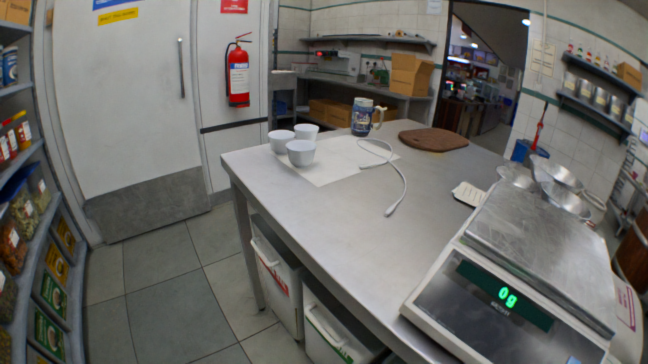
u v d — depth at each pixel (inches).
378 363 32.32
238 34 52.64
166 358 28.17
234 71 51.77
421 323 8.56
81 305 27.40
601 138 37.24
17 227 16.39
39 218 23.93
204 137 60.17
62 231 32.49
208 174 65.64
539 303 6.16
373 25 106.79
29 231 19.10
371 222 16.57
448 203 19.11
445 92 132.21
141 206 52.16
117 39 31.98
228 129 63.87
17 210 16.24
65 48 23.45
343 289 11.61
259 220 30.50
